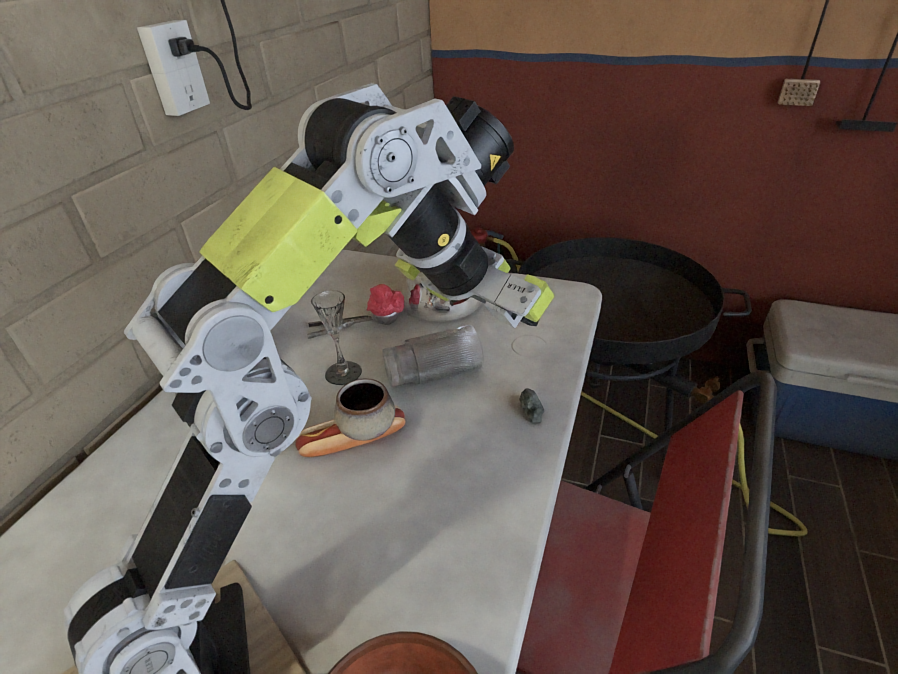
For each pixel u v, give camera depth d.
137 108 0.757
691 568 0.602
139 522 0.651
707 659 0.481
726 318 1.852
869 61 1.331
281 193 0.346
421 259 0.435
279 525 0.640
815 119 1.438
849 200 1.522
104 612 0.381
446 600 0.561
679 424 0.876
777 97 1.438
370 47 1.320
